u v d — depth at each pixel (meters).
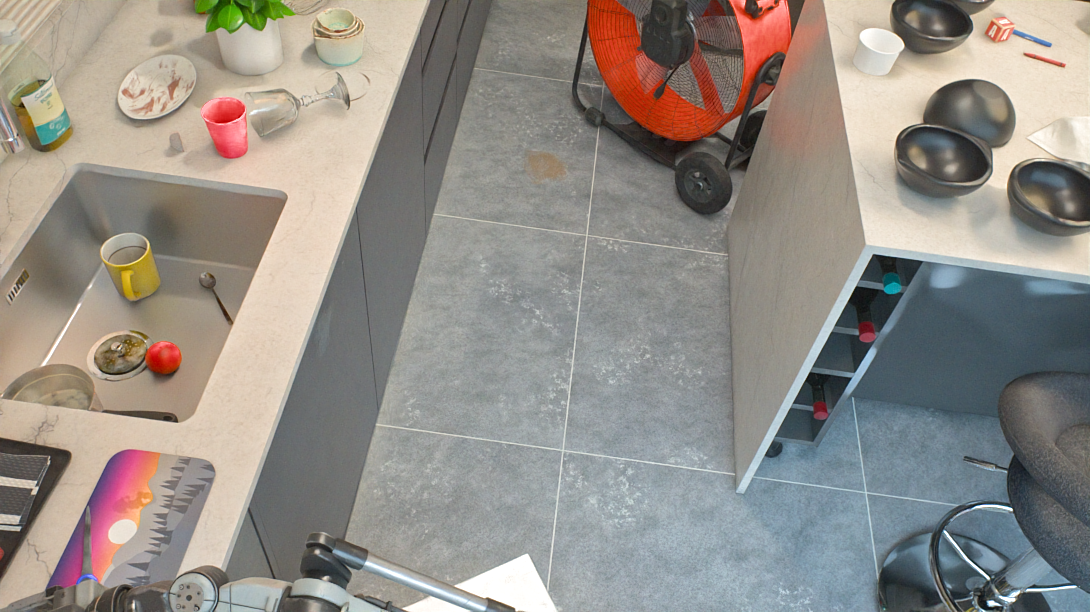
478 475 2.243
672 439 2.363
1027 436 1.513
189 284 1.651
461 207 2.853
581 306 2.631
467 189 2.909
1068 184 1.652
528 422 2.357
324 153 1.594
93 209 1.602
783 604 2.098
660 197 2.967
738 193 3.015
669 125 3.035
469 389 2.407
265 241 1.630
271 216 1.580
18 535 1.095
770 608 2.089
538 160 3.031
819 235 1.858
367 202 1.721
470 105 3.189
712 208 2.861
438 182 2.637
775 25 2.630
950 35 1.976
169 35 1.775
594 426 2.368
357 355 1.827
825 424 2.132
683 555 2.155
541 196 2.919
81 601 0.749
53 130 1.512
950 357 2.327
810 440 2.199
